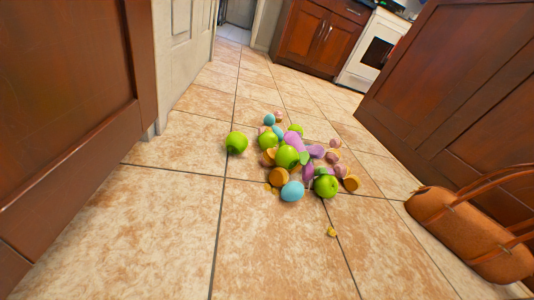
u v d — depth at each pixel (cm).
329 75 245.4
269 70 183.5
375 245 50.6
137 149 50.0
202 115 74.8
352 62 221.7
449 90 86.9
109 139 28.7
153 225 36.3
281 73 191.0
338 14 194.7
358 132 121.9
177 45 63.5
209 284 31.9
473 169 73.1
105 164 28.9
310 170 61.1
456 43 87.7
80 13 20.4
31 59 16.4
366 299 38.4
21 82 16.0
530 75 63.9
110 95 28.2
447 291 46.4
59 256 28.4
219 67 135.6
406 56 112.4
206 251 35.7
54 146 20.3
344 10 193.0
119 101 30.8
